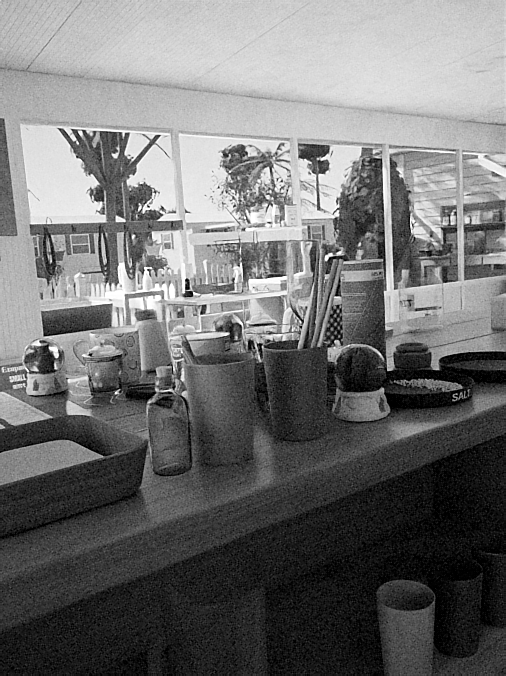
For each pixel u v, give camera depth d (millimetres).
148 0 3409
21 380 4180
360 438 662
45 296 6397
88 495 508
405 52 4656
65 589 444
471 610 894
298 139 6112
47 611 437
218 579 1050
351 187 6883
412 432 671
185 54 4209
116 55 4085
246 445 614
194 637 998
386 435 667
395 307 6547
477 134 7140
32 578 429
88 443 648
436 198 9792
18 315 4244
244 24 3856
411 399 764
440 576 960
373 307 941
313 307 697
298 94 5347
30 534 479
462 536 1277
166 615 994
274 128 5417
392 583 894
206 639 991
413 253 10299
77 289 6577
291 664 919
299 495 571
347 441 655
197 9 3586
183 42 4013
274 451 638
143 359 1105
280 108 5441
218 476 577
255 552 1093
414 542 1265
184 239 4967
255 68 4615
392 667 848
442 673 879
